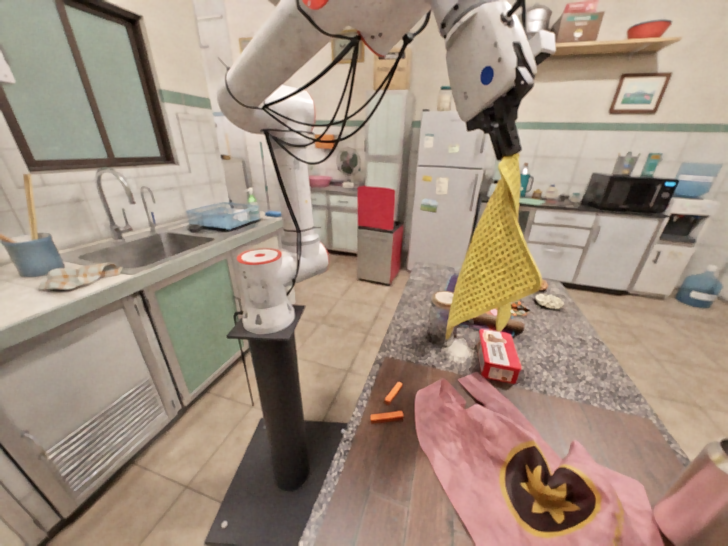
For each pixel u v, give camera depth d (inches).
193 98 70.12
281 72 18.49
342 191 122.59
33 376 32.97
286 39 16.17
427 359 27.03
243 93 20.99
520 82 12.93
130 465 46.85
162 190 65.76
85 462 39.24
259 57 17.95
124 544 37.75
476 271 16.79
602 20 91.75
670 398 63.23
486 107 15.13
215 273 57.04
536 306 36.86
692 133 95.88
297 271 31.21
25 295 35.46
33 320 31.46
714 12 84.24
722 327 90.18
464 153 96.28
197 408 57.15
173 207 68.96
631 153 93.57
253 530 39.15
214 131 77.42
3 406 30.98
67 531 38.80
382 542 14.42
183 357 52.64
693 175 91.19
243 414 56.22
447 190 102.69
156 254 59.94
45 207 47.31
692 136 96.17
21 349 31.52
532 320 33.79
